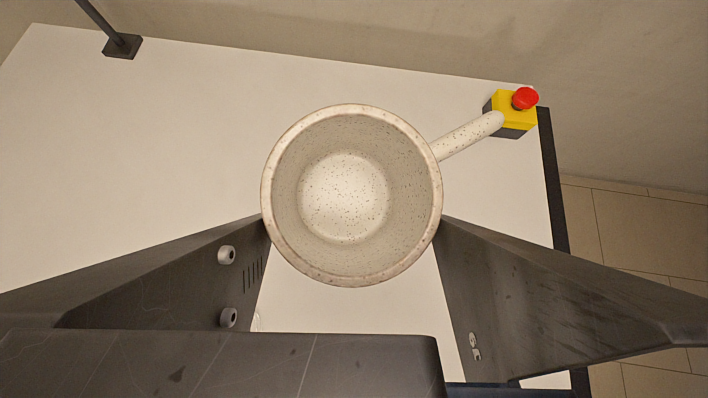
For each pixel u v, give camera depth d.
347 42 0.763
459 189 0.449
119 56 0.510
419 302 0.388
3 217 0.409
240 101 0.493
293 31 0.755
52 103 0.479
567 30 0.639
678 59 0.666
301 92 0.504
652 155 1.048
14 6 0.590
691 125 0.868
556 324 0.050
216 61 0.522
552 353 0.051
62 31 0.535
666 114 0.840
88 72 0.504
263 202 0.111
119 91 0.492
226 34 0.800
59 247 0.398
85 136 0.459
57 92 0.487
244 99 0.495
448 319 0.382
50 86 0.491
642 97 0.792
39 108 0.475
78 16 0.719
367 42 0.753
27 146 0.450
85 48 0.522
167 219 0.417
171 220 0.416
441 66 0.794
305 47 0.802
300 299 0.385
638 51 0.662
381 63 0.816
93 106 0.480
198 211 0.422
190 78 0.507
